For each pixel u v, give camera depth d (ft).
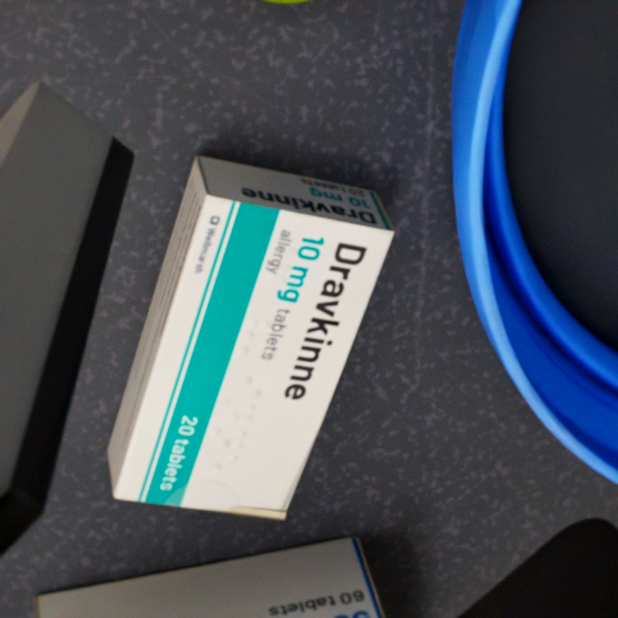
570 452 1.059
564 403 0.946
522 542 1.096
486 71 0.765
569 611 0.308
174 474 0.933
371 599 1.002
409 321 0.974
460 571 1.099
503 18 0.751
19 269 0.213
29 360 0.198
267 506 0.964
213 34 0.846
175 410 0.908
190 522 1.026
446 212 0.936
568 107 0.901
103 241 0.238
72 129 0.261
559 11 0.868
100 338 0.936
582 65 0.888
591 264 0.966
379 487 1.042
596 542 0.315
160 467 0.928
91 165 0.256
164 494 0.940
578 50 0.882
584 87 0.896
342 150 0.900
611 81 0.896
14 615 1.040
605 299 0.983
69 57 0.836
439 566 1.092
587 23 0.874
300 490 1.029
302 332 0.895
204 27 0.842
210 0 0.835
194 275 0.862
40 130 0.251
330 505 1.042
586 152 0.919
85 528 1.012
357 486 1.037
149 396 0.899
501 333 0.852
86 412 0.962
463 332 0.986
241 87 0.866
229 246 0.856
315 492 1.033
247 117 0.877
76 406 0.959
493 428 1.034
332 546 1.050
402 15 0.862
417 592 1.102
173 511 1.018
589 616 0.301
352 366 0.984
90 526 1.011
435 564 1.090
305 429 0.935
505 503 1.072
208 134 0.878
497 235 0.909
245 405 0.915
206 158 0.882
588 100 0.900
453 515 1.069
